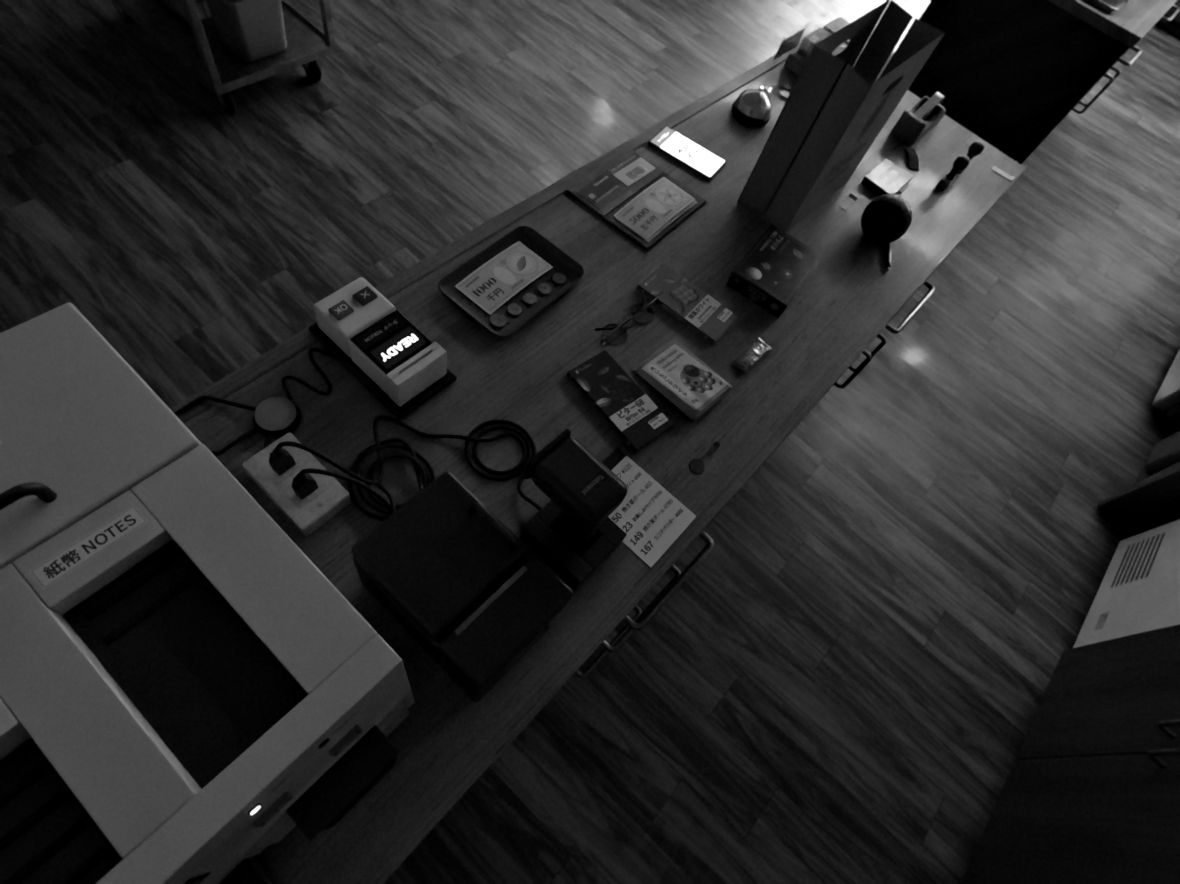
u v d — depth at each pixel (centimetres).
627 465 93.0
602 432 94.9
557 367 98.8
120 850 42.5
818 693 175.3
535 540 81.3
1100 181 323.2
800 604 186.6
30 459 52.7
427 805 69.1
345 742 54.2
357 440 87.2
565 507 71.8
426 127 251.0
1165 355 269.3
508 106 265.9
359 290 90.8
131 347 185.3
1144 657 158.3
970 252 277.7
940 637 189.9
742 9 337.8
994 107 225.2
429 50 273.6
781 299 109.5
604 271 109.7
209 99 236.6
